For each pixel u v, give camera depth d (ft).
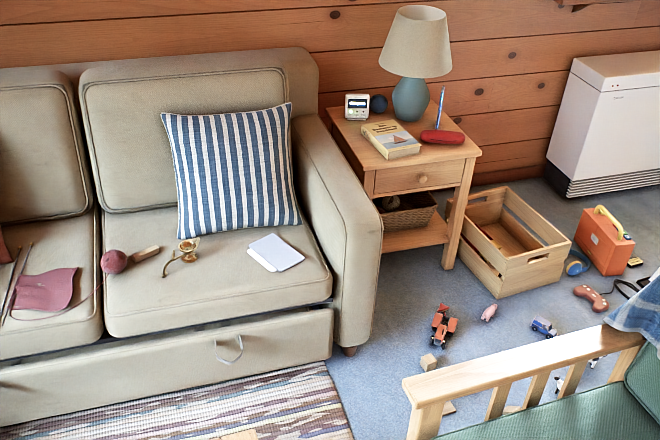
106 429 6.174
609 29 9.070
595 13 8.829
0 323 5.424
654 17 9.170
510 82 9.095
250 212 6.433
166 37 7.289
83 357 5.740
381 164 6.956
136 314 5.667
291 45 7.792
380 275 8.215
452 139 7.278
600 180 9.683
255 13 7.428
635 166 9.684
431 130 7.363
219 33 7.442
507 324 7.580
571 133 9.325
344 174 6.497
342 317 6.539
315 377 6.791
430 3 8.008
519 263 7.674
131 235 6.494
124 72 6.306
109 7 6.918
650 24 9.223
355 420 6.394
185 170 6.269
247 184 6.335
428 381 4.541
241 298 5.911
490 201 8.870
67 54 7.078
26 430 6.132
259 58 6.732
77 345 5.685
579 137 9.164
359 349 7.168
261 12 7.442
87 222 6.631
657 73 8.710
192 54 7.249
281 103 6.781
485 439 4.681
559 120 9.553
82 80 6.219
